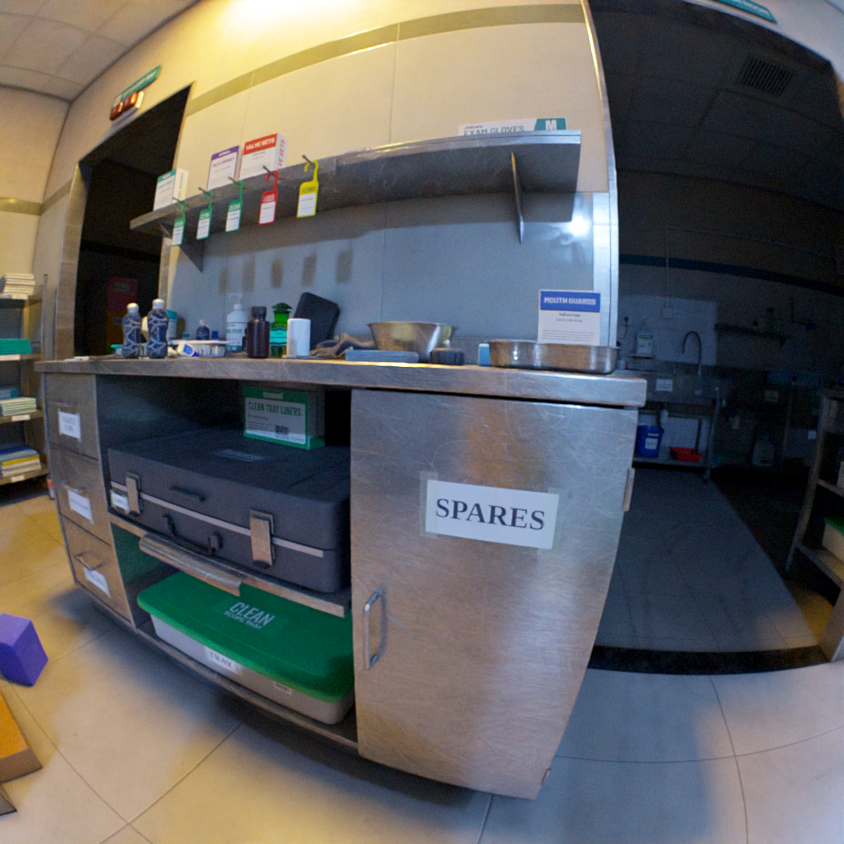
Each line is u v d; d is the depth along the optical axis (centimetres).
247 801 52.3
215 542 63.7
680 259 312.1
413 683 53.8
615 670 94.5
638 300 332.0
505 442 45.1
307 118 106.0
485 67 86.2
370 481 51.6
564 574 44.3
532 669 47.1
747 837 24.9
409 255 101.0
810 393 235.5
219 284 124.3
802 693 61.5
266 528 58.9
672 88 180.7
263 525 59.0
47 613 90.9
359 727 59.3
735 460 270.4
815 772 29.9
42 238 180.6
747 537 173.6
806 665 71.7
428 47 90.1
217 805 49.3
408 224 99.9
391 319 104.8
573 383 40.6
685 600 125.7
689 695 78.6
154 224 106.4
